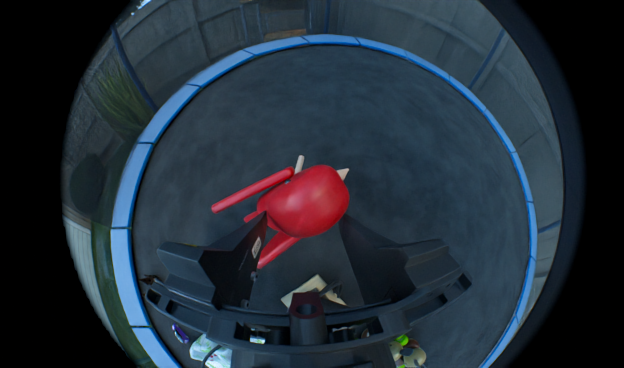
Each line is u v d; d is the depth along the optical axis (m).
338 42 0.713
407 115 0.469
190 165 0.340
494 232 0.299
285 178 0.129
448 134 0.457
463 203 0.340
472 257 0.270
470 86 0.678
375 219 0.314
